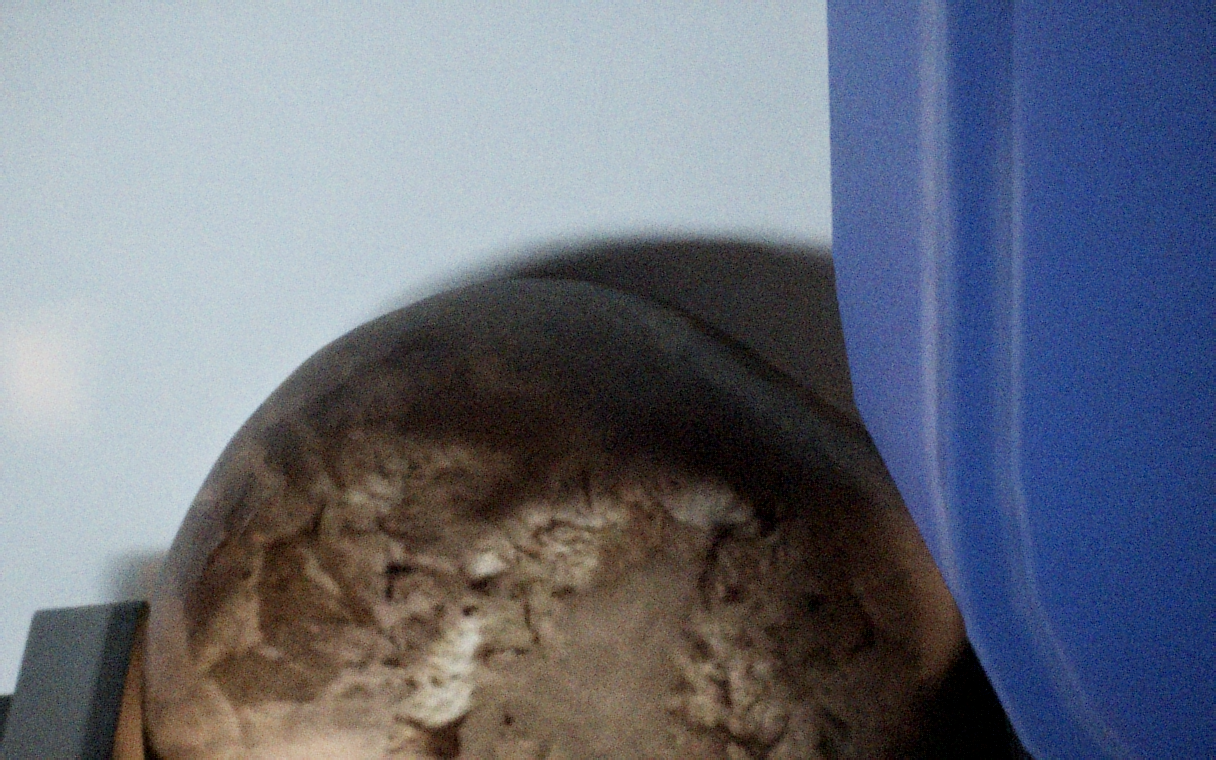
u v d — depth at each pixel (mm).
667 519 193
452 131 208
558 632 192
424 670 191
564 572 192
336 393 200
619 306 203
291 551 195
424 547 193
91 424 217
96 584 223
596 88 207
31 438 218
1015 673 145
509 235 212
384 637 192
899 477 155
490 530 193
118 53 205
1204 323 131
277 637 195
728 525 194
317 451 198
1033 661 144
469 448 195
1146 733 143
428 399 197
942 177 135
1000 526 141
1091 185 130
